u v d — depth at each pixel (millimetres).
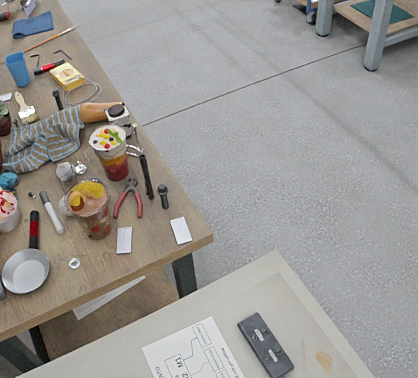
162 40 3147
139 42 3146
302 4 3469
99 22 3407
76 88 1333
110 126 1019
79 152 1137
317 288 1778
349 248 1899
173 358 775
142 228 965
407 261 1834
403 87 2672
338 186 2143
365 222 1988
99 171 1087
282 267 895
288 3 3485
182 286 1123
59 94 1220
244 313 831
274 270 891
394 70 2801
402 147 2308
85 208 875
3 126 1167
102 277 885
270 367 741
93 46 3150
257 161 2280
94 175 1079
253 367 758
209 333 806
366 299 1728
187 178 2222
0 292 837
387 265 1828
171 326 819
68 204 881
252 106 2584
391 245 1895
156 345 793
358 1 3011
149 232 957
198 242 944
